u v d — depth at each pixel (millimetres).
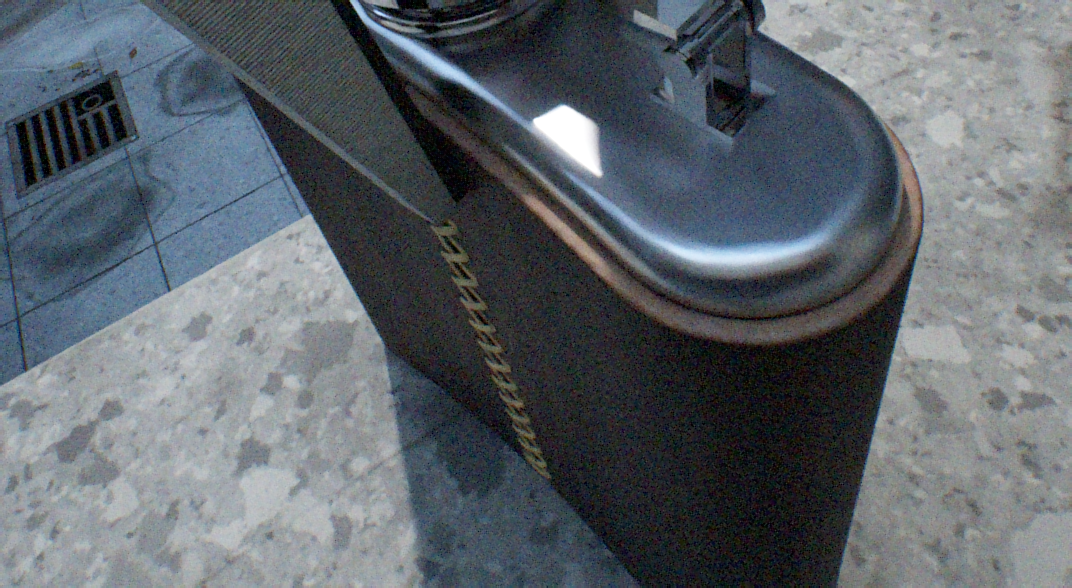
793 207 64
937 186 186
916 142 194
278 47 65
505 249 87
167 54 1612
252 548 157
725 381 67
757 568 96
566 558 147
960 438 150
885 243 64
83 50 1662
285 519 159
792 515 85
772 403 68
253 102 124
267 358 183
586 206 69
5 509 169
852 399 72
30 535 165
